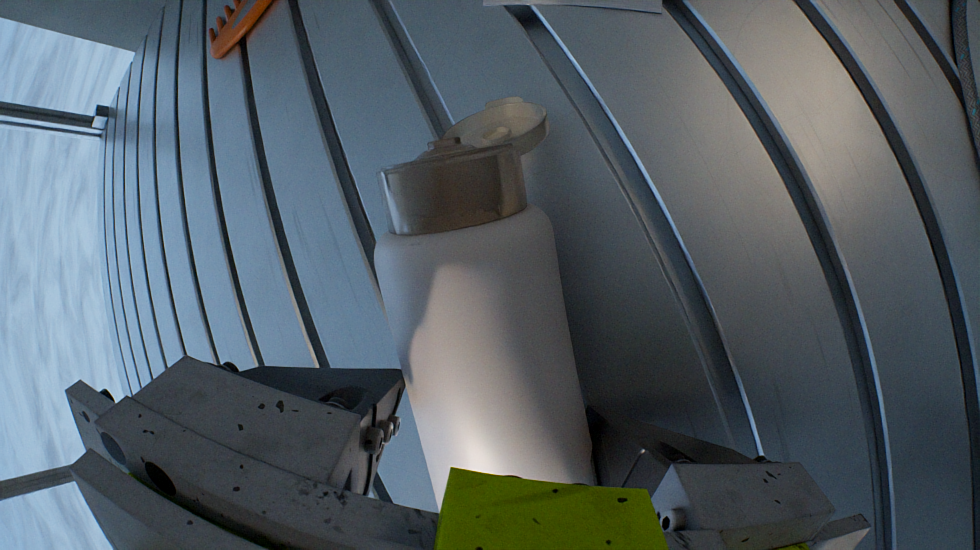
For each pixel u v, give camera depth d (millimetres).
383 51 180
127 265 337
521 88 153
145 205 309
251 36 233
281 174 209
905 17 78
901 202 91
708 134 125
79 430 57
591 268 144
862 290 101
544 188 150
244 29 229
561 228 148
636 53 134
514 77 154
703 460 81
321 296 196
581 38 142
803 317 111
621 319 139
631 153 138
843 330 105
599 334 143
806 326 111
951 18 66
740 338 122
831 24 98
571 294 147
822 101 104
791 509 58
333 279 192
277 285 211
